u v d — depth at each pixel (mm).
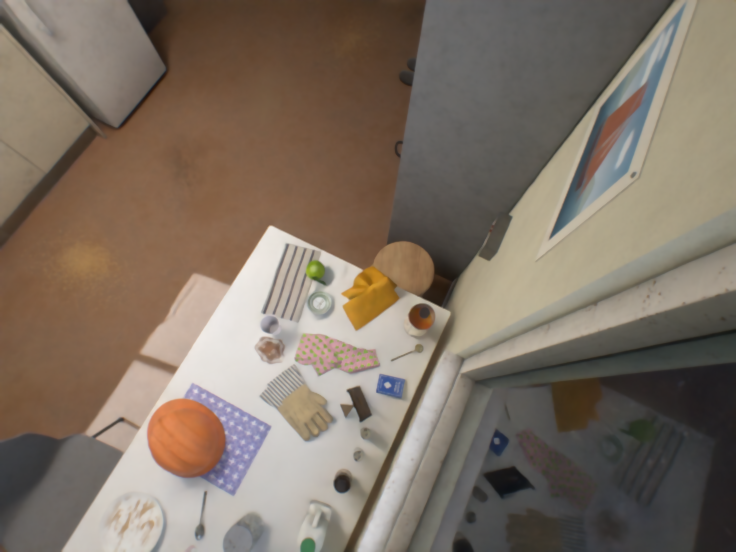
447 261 2077
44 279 2259
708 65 446
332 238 2369
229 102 2651
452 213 1637
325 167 2515
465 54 967
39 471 1524
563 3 771
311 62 2766
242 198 2438
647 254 386
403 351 1439
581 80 889
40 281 2255
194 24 2849
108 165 2489
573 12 777
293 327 1458
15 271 2269
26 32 1900
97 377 2103
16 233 2339
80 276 2268
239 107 2640
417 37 2853
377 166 2524
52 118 2181
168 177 2471
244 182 2471
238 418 1359
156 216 2390
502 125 1107
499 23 862
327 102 2666
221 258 2317
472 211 1556
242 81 2705
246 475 1307
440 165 1394
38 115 2108
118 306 2220
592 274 485
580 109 953
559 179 909
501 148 1186
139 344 2159
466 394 1099
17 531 1477
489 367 892
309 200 2442
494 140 1171
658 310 376
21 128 2060
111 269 2284
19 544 1467
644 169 482
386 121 2629
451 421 1077
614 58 816
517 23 845
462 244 1835
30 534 1485
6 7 1765
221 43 2801
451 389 1130
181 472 1212
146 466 1309
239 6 2909
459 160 1323
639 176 484
